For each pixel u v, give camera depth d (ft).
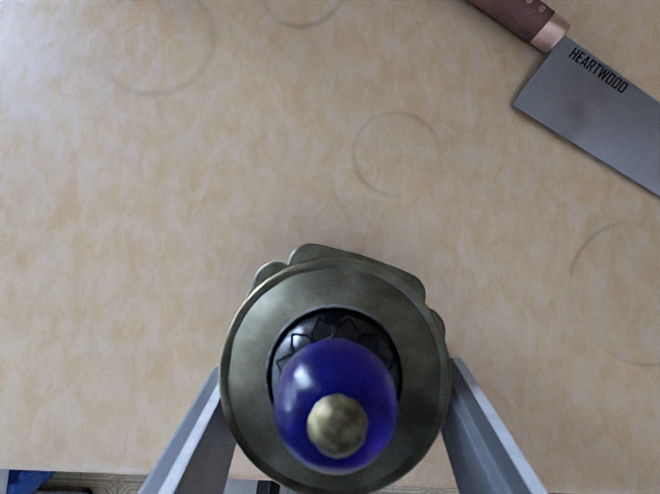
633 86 0.601
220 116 0.635
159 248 0.610
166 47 0.652
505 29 0.647
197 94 0.641
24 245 0.614
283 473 0.311
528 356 0.582
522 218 0.607
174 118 0.636
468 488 0.286
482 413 0.294
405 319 0.324
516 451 0.254
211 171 0.624
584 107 0.605
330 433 0.195
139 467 0.572
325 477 0.309
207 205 0.617
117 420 0.579
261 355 0.322
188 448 0.275
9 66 0.652
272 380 0.308
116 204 0.620
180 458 0.266
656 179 0.599
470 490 0.281
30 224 0.618
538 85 0.610
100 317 0.598
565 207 0.608
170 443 0.281
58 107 0.642
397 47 0.646
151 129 0.634
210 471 0.303
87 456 0.574
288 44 0.649
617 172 0.614
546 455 0.564
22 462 0.575
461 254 0.602
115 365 0.589
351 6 0.656
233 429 0.315
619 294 0.591
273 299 0.328
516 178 0.615
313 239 0.608
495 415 0.291
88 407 0.582
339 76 0.641
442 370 0.318
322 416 0.200
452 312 0.591
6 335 0.597
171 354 0.590
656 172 0.599
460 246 0.603
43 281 0.606
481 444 0.265
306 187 0.619
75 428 0.579
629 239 0.601
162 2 0.662
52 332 0.597
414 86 0.637
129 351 0.591
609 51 0.639
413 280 0.412
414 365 0.319
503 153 0.621
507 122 0.627
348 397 0.209
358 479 0.309
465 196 0.613
